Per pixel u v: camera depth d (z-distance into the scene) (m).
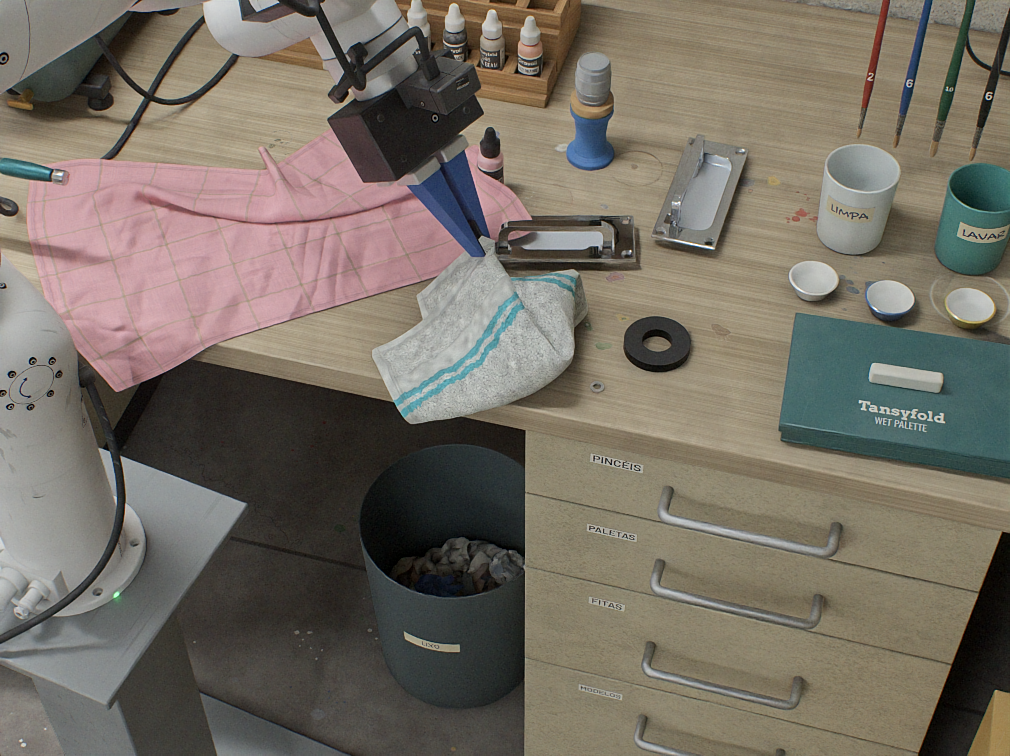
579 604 1.607
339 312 1.458
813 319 1.411
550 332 1.360
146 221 1.538
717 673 1.630
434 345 1.408
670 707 1.704
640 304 1.463
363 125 1.286
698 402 1.384
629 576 1.548
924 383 1.346
